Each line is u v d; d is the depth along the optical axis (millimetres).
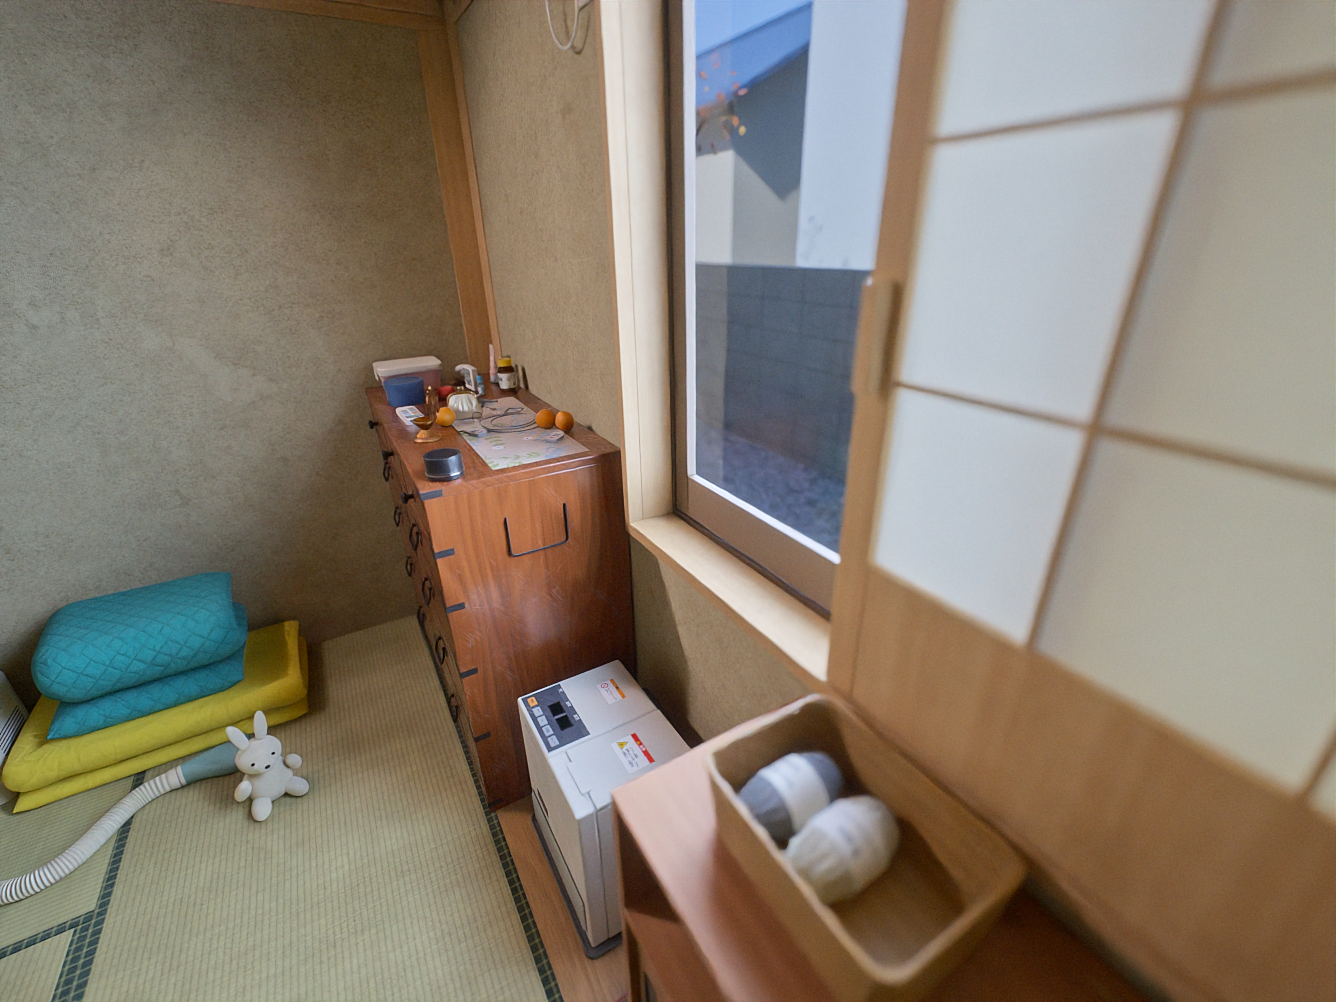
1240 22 375
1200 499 447
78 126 1517
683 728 1491
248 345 1849
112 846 1534
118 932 1342
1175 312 435
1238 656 450
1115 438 480
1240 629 445
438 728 1868
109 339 1685
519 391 1946
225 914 1370
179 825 1582
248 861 1485
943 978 603
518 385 2026
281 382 1927
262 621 2155
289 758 1631
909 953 633
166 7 1522
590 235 1303
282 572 2130
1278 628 426
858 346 648
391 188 1894
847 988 564
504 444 1448
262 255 1790
